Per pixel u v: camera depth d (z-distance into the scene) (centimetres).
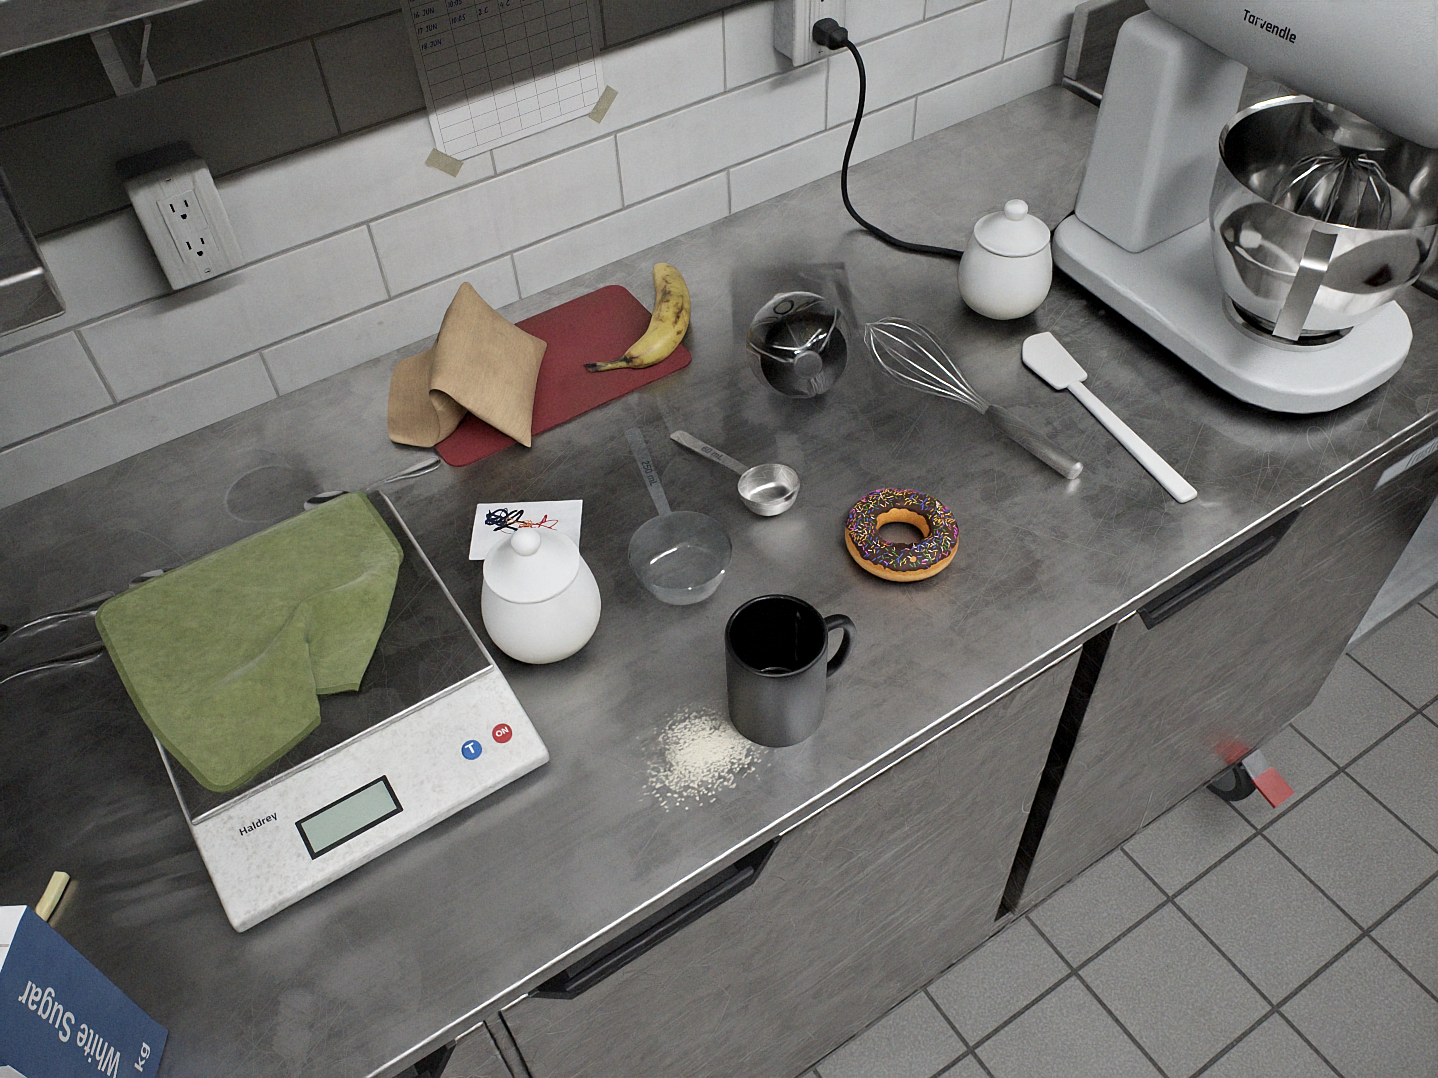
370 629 99.3
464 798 92.9
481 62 120.4
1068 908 182.2
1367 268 108.2
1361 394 120.3
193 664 98.3
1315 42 101.9
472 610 108.1
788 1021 129.3
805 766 96.4
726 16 133.7
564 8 121.8
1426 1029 168.8
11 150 101.9
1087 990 173.9
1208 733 153.4
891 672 102.2
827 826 100.3
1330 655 164.3
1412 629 214.6
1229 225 114.0
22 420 117.4
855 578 109.2
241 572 104.7
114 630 100.9
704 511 115.2
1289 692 164.5
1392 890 182.5
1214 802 193.2
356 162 120.0
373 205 124.0
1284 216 107.7
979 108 166.5
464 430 123.4
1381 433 119.4
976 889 138.2
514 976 85.8
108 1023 76.0
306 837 90.0
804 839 99.2
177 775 91.6
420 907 89.4
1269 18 104.4
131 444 125.7
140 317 117.5
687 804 94.4
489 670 97.6
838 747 97.5
